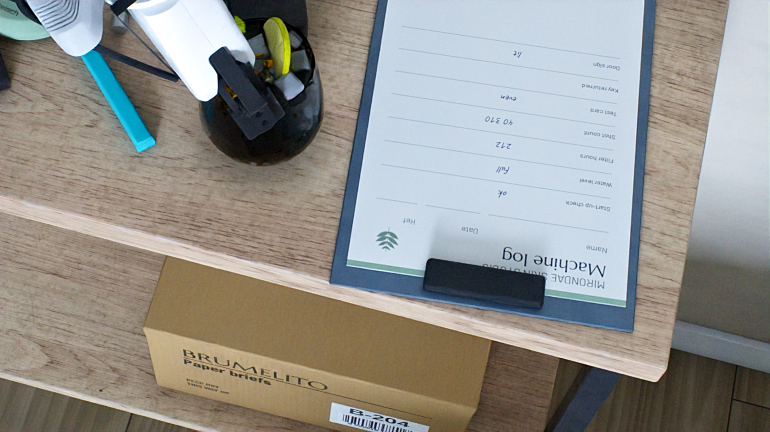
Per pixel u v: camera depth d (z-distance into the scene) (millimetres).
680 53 1163
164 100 1114
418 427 1475
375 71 1134
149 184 1082
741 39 1266
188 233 1066
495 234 1077
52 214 1072
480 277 1052
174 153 1094
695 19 1178
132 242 1081
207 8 877
